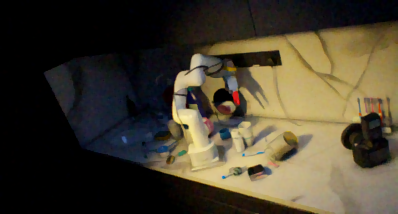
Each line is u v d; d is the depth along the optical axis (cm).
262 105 204.7
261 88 198.9
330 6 116.7
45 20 232.1
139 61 261.8
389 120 159.7
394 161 139.3
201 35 160.4
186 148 203.6
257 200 154.6
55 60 238.1
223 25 149.4
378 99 152.5
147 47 190.2
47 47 233.8
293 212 142.4
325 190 136.6
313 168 151.1
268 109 203.2
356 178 137.3
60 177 244.1
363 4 109.8
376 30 144.5
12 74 218.6
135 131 268.6
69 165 248.6
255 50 188.7
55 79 237.8
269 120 203.0
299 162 158.0
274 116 202.9
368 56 151.8
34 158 230.6
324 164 151.2
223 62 184.5
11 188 221.0
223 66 184.8
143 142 222.2
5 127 216.9
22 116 224.0
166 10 167.0
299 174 150.4
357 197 128.2
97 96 261.5
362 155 136.9
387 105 156.9
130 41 197.4
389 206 119.9
